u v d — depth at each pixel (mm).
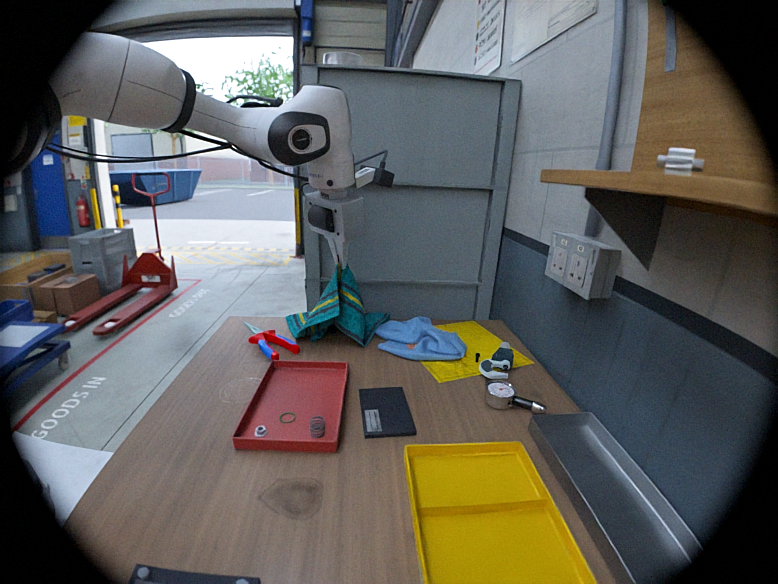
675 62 344
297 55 4359
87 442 1529
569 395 656
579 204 638
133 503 377
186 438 493
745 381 314
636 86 473
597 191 399
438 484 442
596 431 531
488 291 1053
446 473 460
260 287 3846
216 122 558
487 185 963
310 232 956
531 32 792
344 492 428
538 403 589
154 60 378
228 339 796
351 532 375
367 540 367
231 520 376
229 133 585
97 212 4772
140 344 2493
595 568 331
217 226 7546
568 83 657
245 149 611
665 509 376
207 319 2986
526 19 813
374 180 745
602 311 569
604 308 564
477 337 867
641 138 446
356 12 4338
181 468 439
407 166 931
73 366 2129
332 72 840
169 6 3708
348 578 325
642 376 472
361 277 1027
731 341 336
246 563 330
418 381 673
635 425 479
